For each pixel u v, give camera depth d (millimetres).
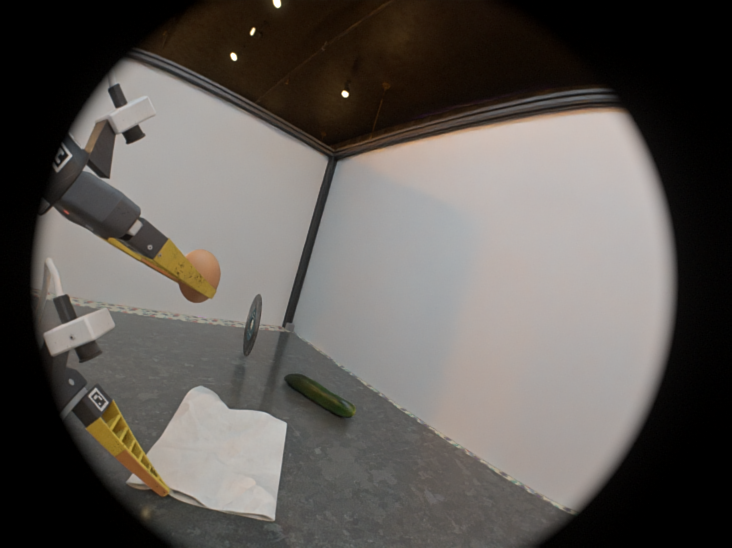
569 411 445
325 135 5145
